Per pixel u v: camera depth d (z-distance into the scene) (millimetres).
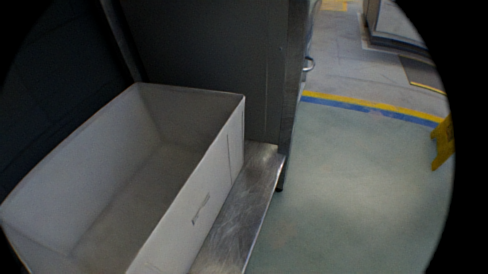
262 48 534
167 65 720
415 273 524
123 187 636
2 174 434
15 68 405
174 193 594
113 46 616
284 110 524
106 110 536
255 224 504
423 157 810
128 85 751
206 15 529
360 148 899
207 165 376
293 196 788
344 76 1338
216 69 646
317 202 756
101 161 555
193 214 381
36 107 487
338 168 845
